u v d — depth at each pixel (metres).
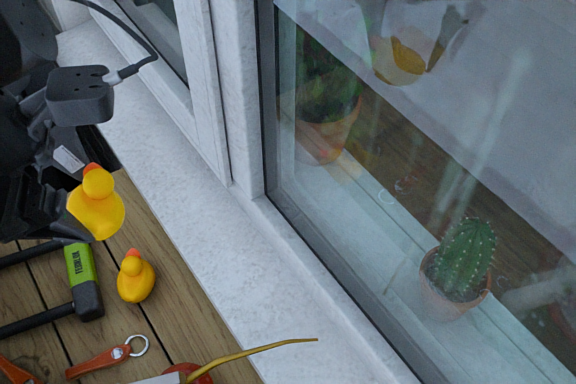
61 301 0.787
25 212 0.425
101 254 0.837
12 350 0.742
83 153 0.540
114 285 0.804
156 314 0.776
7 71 0.384
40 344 0.748
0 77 0.387
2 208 1.054
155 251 0.841
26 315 0.774
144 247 0.845
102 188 0.516
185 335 0.757
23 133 0.439
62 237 0.490
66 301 0.787
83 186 0.518
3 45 0.369
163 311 0.779
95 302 0.749
